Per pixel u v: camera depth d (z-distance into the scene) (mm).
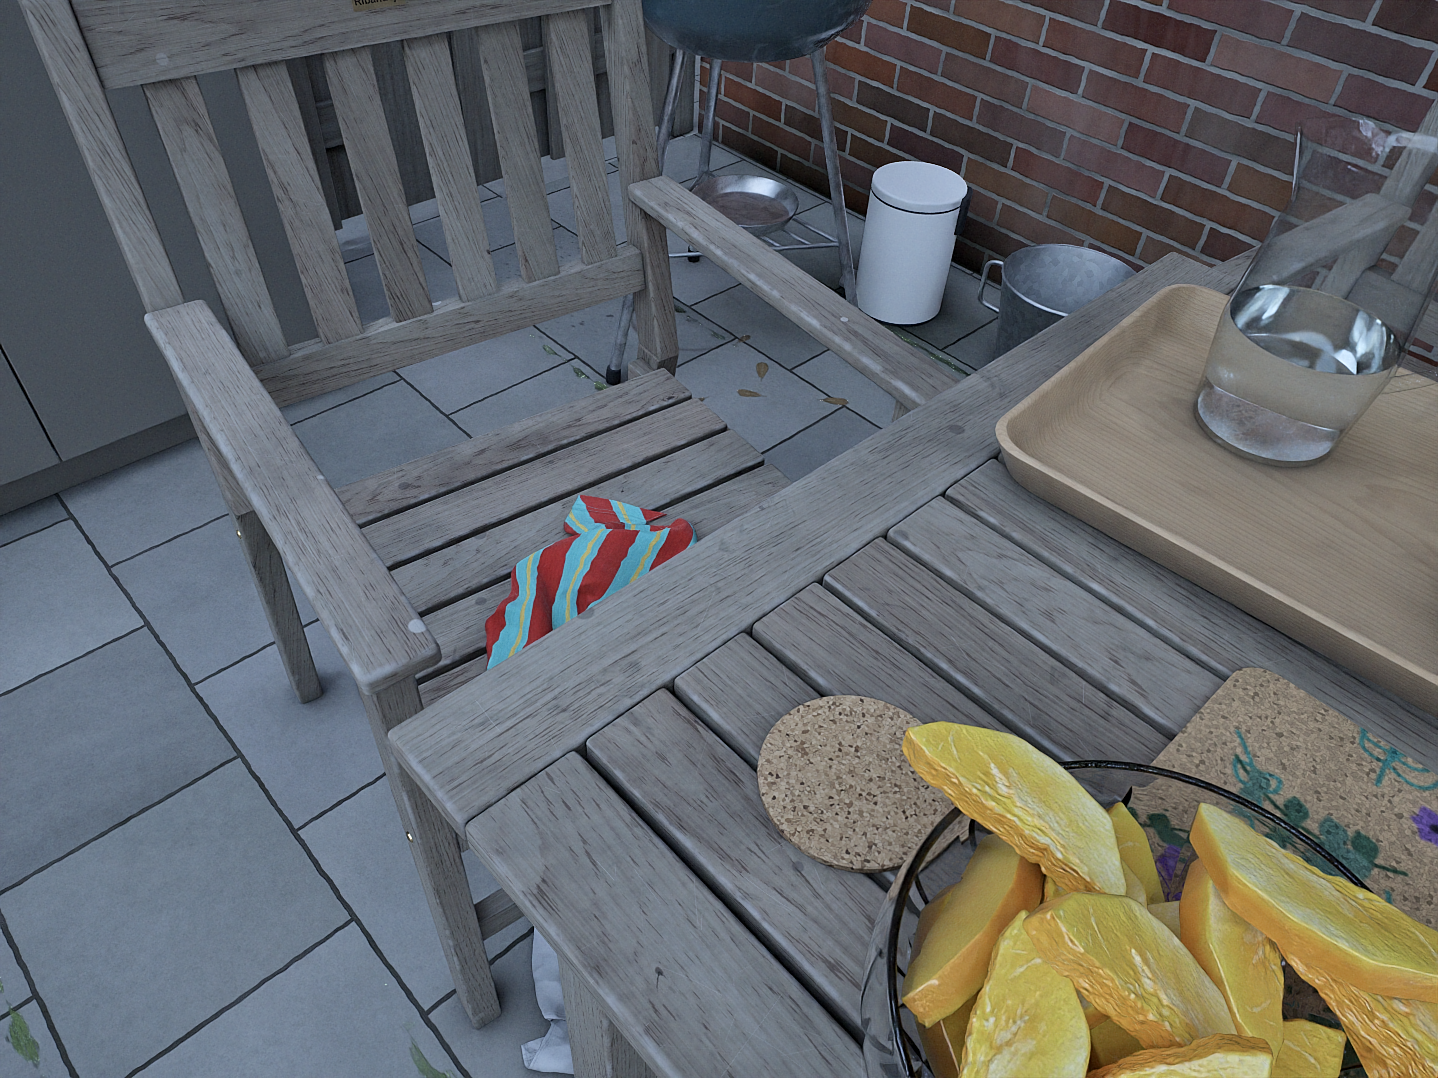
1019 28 2011
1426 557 646
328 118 2111
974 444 712
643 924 455
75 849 1246
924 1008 354
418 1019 1127
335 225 2234
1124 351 776
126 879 1222
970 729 410
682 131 2807
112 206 881
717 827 491
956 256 2374
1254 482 689
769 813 493
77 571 1564
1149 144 1928
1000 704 553
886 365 933
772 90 2555
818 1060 418
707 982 438
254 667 1454
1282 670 581
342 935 1188
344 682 1444
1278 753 535
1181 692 566
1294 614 575
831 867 480
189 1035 1102
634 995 432
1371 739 545
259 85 918
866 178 2464
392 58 2119
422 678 933
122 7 833
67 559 1581
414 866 1254
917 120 2282
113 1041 1094
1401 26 1564
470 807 491
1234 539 648
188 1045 1095
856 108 2390
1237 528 655
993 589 614
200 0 862
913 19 2174
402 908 1215
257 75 914
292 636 1279
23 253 1419
